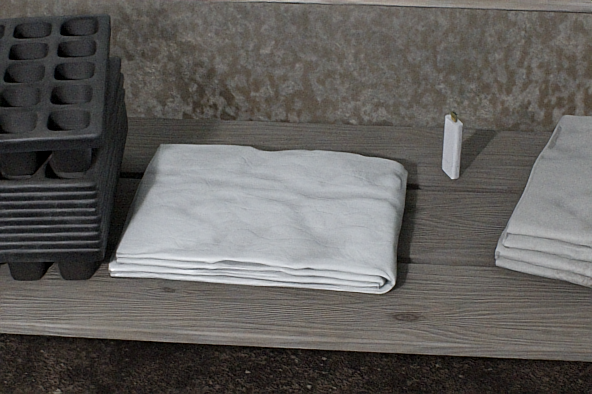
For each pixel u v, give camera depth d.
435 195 1.750
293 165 1.726
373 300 1.555
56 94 1.564
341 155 1.753
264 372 1.814
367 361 1.833
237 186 1.678
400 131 1.895
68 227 1.523
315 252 1.579
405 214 1.711
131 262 1.582
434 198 1.743
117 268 1.587
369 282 1.558
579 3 1.166
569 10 1.170
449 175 1.788
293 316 1.530
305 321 1.522
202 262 1.572
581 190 1.609
